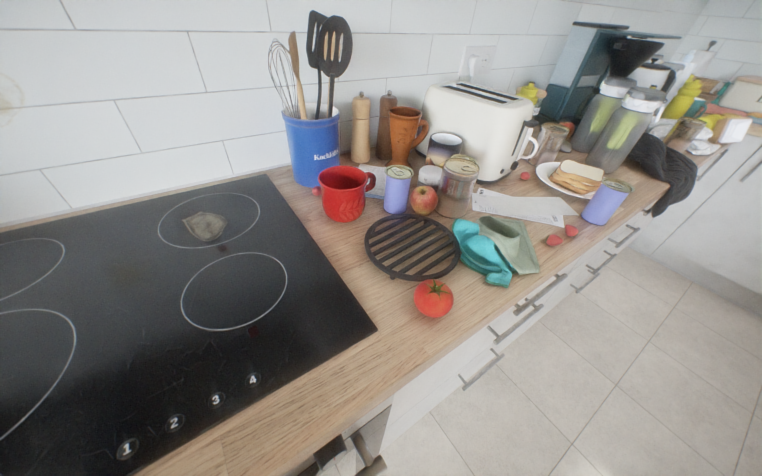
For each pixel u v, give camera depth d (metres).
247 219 0.550
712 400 1.233
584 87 1.046
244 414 0.305
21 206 0.501
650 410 1.185
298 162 0.626
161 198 0.584
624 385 1.258
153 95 0.515
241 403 0.308
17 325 0.358
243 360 0.343
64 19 0.411
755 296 1.593
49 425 0.282
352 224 0.569
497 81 1.024
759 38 1.591
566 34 1.092
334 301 0.417
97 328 0.362
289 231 0.531
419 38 0.749
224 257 0.470
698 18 1.742
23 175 0.480
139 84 0.496
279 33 0.568
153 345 0.350
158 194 0.604
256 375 0.329
